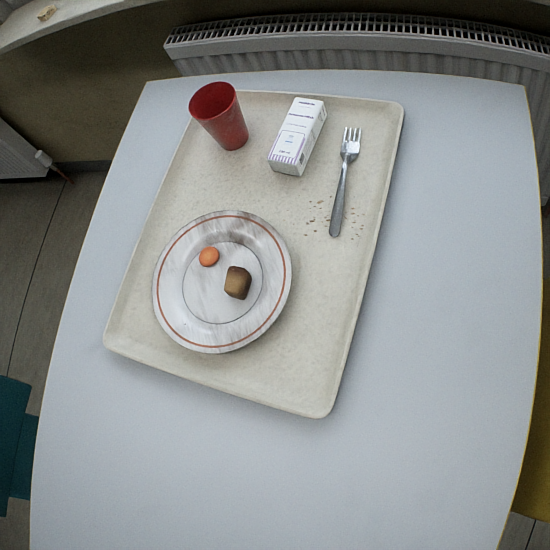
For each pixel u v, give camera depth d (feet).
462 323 1.682
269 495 1.641
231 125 2.041
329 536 1.522
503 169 1.846
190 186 2.238
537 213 1.736
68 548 1.732
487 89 2.007
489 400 1.550
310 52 2.693
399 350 1.715
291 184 2.088
